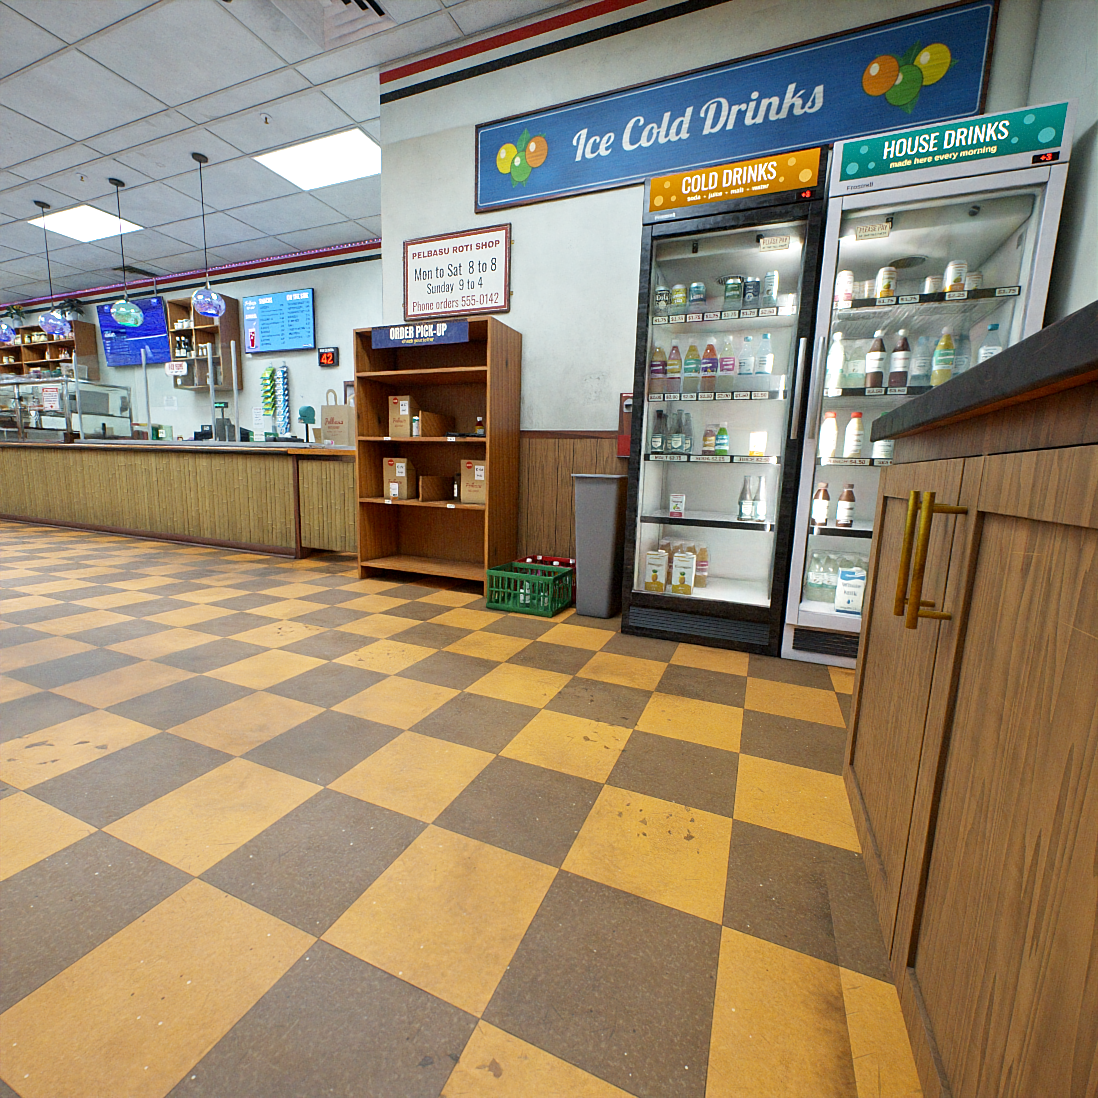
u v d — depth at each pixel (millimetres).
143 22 3105
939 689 629
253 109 3831
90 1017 713
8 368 8996
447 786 1255
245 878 959
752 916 913
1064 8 1961
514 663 2064
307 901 913
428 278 3428
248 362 7001
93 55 3374
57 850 1011
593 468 3165
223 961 799
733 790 1277
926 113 2340
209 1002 738
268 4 2951
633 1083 657
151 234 6059
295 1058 672
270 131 4091
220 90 3648
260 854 1018
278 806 1162
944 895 579
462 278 3332
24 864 974
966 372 562
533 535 3378
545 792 1244
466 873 988
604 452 3126
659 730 1564
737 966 819
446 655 2127
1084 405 423
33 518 5570
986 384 506
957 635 591
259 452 4086
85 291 8174
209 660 1990
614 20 2806
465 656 2122
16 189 5113
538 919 892
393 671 1943
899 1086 664
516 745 1452
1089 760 359
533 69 3006
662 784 1292
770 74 2551
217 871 973
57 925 850
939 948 579
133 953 807
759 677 2005
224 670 1900
